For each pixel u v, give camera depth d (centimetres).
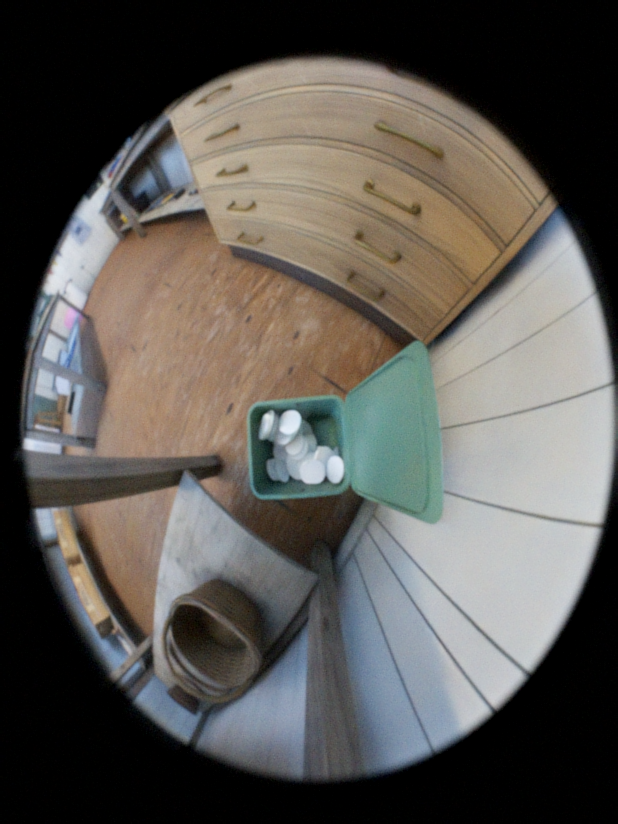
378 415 29.1
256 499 57.1
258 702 21.7
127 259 77.4
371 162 16.3
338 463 45.6
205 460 50.6
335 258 45.0
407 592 20.8
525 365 13.5
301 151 18.0
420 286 36.4
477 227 14.6
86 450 54.4
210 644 26.9
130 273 73.0
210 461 52.8
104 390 58.1
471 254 20.0
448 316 37.1
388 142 10.9
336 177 22.5
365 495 32.2
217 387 61.3
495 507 13.6
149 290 68.5
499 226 10.5
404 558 26.1
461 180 9.5
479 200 10.0
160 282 68.8
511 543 8.9
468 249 19.7
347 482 40.0
